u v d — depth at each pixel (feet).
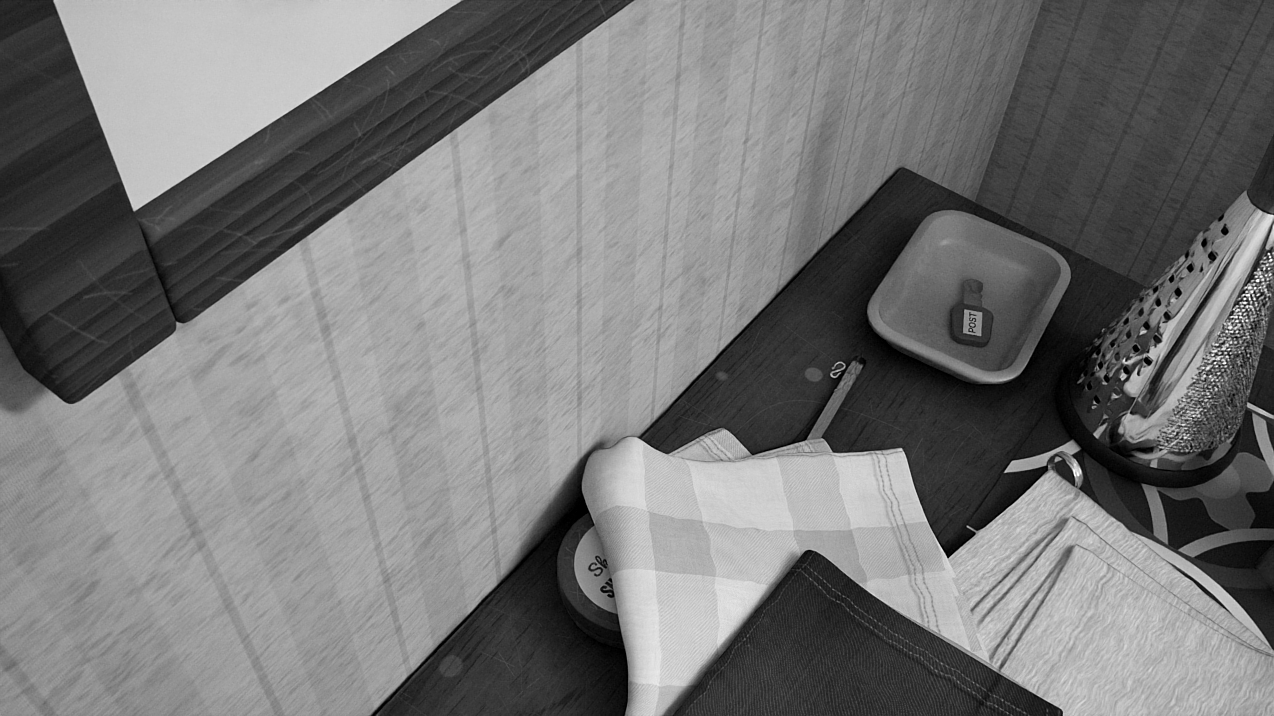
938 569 2.074
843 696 1.901
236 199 1.001
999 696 1.892
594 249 1.747
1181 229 3.292
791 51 1.972
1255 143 3.013
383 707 1.919
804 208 2.414
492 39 1.178
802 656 1.930
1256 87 2.925
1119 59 3.103
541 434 1.918
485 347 1.628
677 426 2.295
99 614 1.240
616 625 1.936
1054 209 3.513
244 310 1.190
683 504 2.055
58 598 1.176
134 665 1.334
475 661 1.973
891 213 2.698
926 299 2.515
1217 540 2.175
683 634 1.911
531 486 1.989
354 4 1.047
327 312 1.302
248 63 0.982
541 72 1.409
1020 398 2.373
